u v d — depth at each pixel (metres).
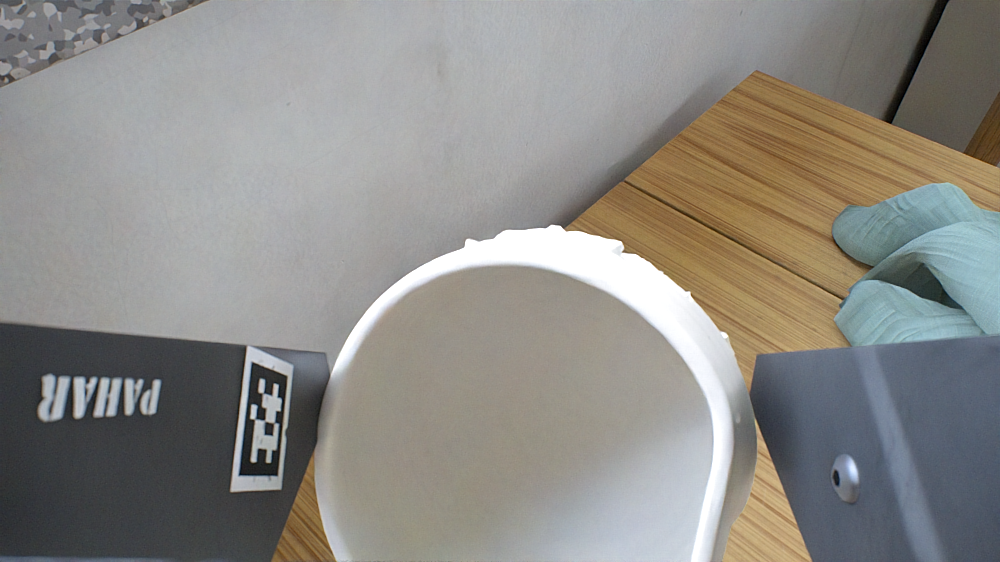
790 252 0.392
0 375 0.054
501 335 0.170
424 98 0.296
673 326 0.110
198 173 0.233
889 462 0.083
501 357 0.171
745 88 0.497
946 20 0.953
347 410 0.138
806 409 0.109
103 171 0.208
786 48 0.604
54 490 0.060
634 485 0.163
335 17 0.243
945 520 0.072
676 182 0.432
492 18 0.303
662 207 0.418
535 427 0.172
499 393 0.173
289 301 0.296
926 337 0.318
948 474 0.071
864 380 0.089
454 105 0.313
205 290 0.259
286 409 0.114
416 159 0.312
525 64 0.337
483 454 0.172
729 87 0.550
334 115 0.264
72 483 0.062
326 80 0.253
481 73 0.316
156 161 0.219
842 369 0.096
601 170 0.455
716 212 0.414
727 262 0.388
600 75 0.394
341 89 0.260
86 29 0.156
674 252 0.393
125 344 0.070
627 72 0.416
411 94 0.289
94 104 0.197
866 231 0.375
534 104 0.360
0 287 0.203
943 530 0.072
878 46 0.845
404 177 0.312
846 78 0.807
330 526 0.132
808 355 0.108
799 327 0.358
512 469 0.172
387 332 0.143
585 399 0.169
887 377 0.083
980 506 0.066
